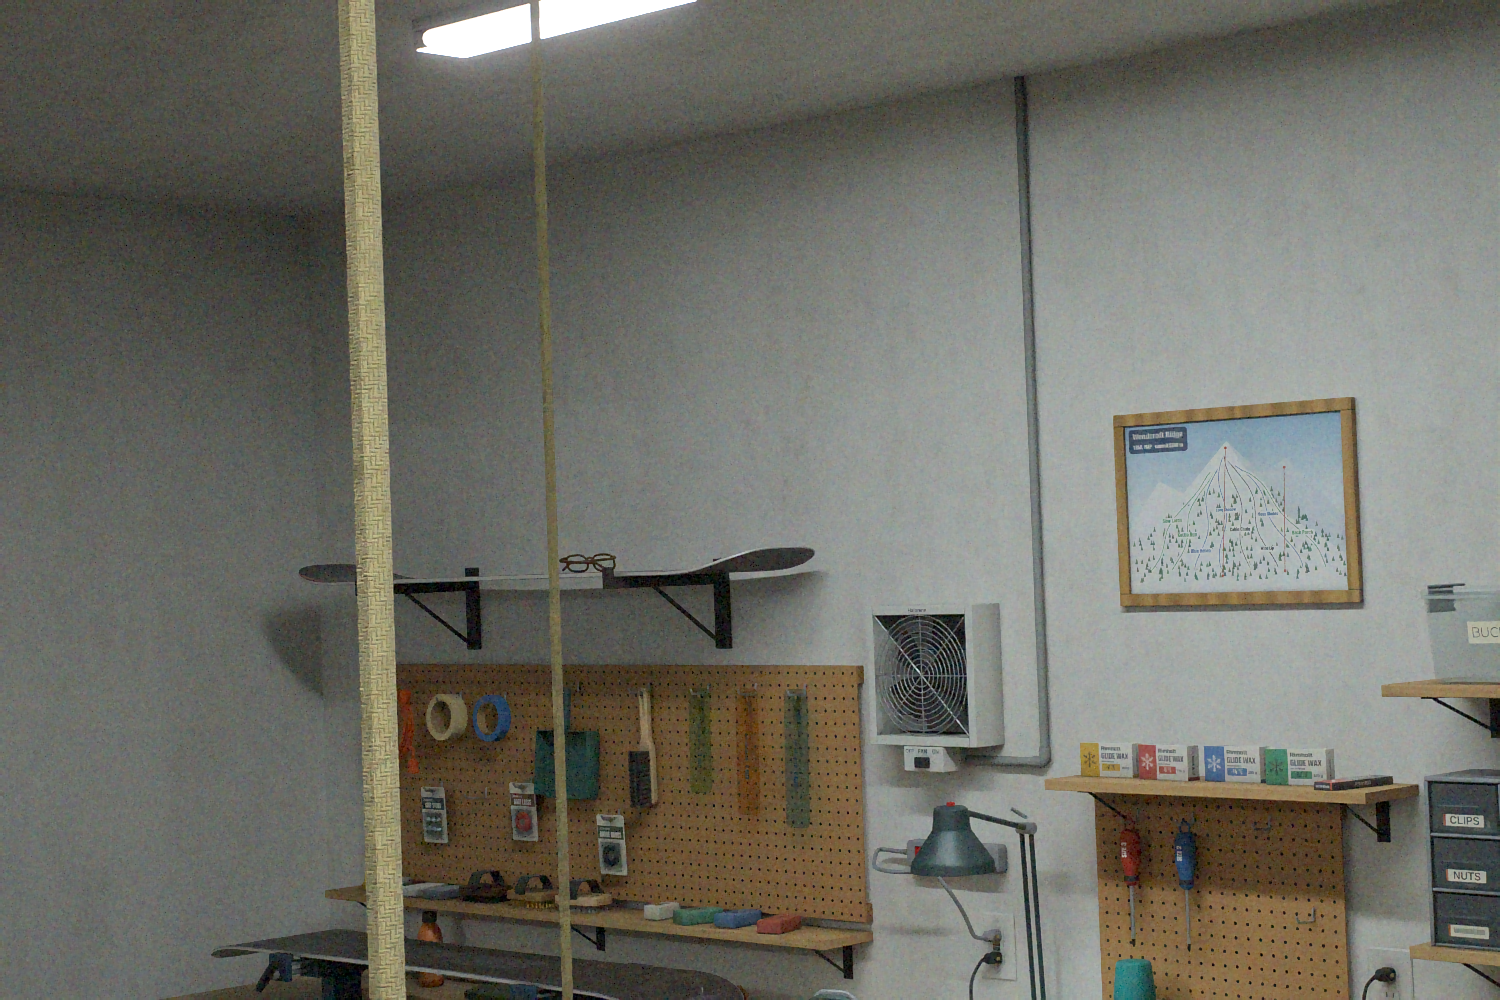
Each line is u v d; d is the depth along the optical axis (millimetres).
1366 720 4500
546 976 5237
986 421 5076
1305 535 4571
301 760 6504
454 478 6197
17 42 4374
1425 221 4418
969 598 5108
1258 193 4646
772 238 5472
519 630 6036
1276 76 4619
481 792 6095
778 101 5184
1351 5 4458
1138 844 4763
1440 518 4400
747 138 5521
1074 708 4932
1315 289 4566
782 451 5455
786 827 5418
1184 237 4755
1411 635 4439
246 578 6412
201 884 6283
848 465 5326
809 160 5398
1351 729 4520
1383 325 4474
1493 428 4332
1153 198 4802
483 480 6123
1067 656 4943
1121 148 4851
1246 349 4664
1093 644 4901
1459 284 4374
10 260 5996
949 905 5147
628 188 5776
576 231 5895
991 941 5033
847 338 5327
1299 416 4578
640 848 5723
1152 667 4808
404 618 6330
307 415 6563
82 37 4351
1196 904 4715
